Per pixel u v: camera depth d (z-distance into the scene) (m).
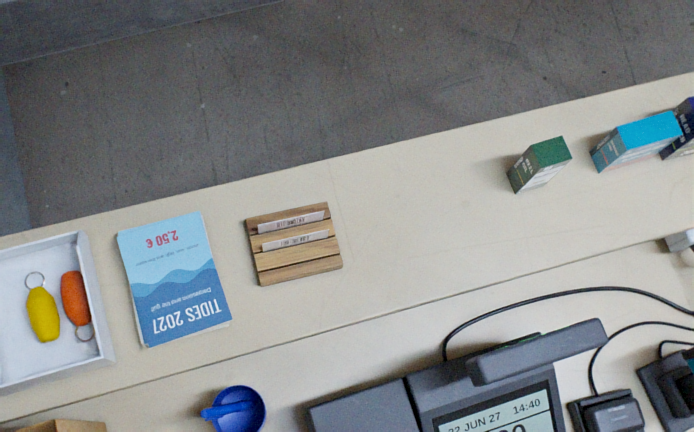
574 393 1.109
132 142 2.116
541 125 1.054
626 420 1.043
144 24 2.155
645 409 1.113
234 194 0.978
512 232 1.002
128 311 0.920
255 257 0.931
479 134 1.040
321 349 1.089
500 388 0.976
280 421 1.054
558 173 1.035
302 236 0.911
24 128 2.095
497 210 1.009
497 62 2.315
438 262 0.979
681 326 1.151
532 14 2.379
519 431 0.994
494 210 1.009
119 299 0.923
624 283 1.167
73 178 2.068
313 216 0.929
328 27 2.289
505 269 0.986
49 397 0.881
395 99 2.241
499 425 0.984
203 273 0.913
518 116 1.054
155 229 0.923
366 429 0.941
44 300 0.879
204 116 2.162
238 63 2.222
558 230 1.010
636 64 2.365
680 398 1.070
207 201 0.971
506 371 0.815
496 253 0.991
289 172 0.994
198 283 0.909
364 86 2.243
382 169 1.009
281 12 2.288
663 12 2.433
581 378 1.116
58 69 2.158
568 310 1.145
